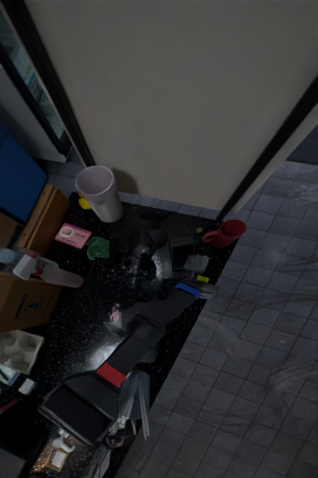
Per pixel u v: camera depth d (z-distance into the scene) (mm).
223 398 1262
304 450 1168
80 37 279
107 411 199
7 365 625
